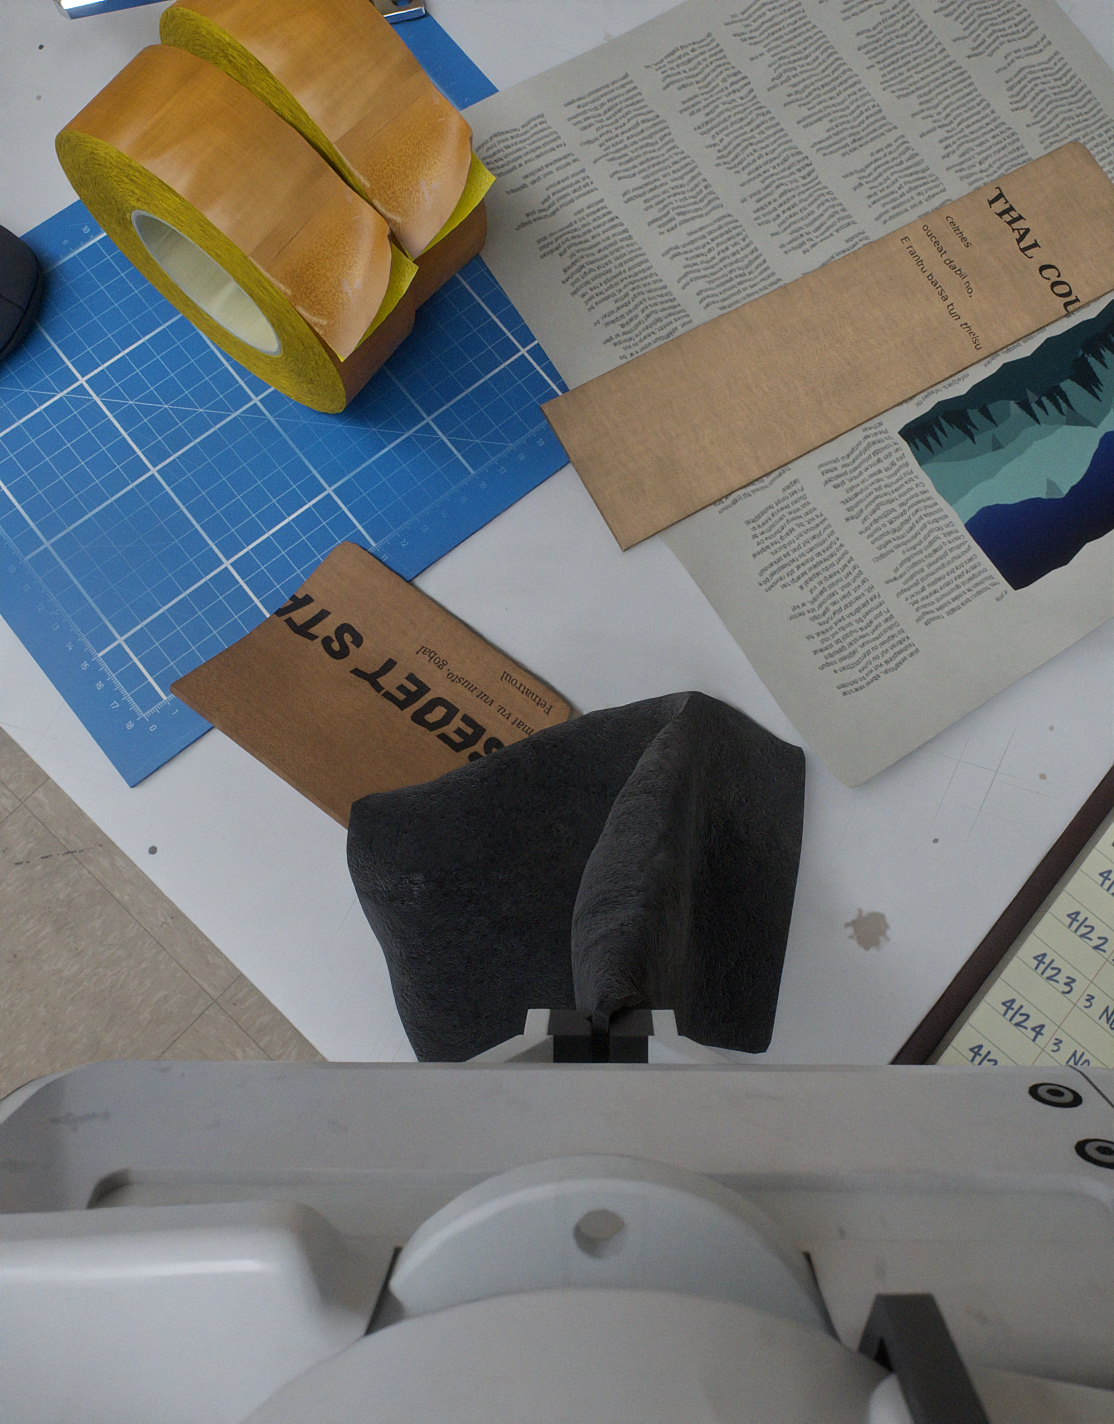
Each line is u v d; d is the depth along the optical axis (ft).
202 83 1.036
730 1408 0.246
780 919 1.253
